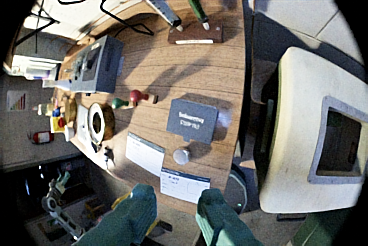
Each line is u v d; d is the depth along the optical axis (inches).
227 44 9.59
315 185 5.95
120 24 13.52
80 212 65.18
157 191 13.14
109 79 13.54
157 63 12.21
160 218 57.12
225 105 10.10
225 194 34.09
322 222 16.48
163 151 12.35
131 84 13.61
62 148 57.23
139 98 10.54
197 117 10.46
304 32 7.57
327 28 4.38
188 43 10.89
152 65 12.44
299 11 5.35
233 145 10.01
